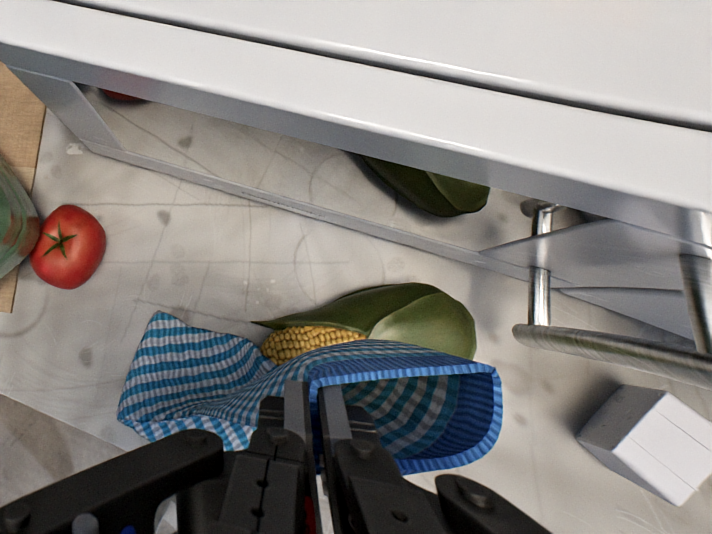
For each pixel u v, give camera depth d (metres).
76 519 0.117
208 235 0.505
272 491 0.117
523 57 0.249
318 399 0.170
